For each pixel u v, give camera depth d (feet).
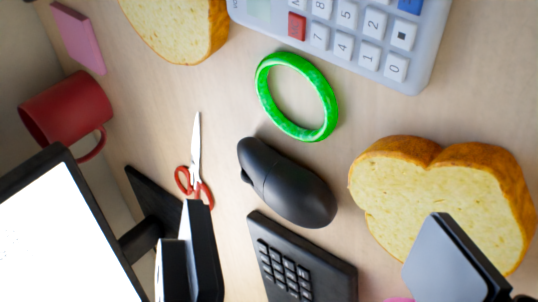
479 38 0.765
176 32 1.251
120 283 2.332
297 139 1.228
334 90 1.076
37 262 1.883
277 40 1.107
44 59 2.207
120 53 1.727
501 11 0.714
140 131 2.051
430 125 0.945
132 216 3.062
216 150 1.659
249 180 1.368
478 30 0.758
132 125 2.075
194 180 1.960
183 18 1.187
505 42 0.739
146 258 3.327
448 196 0.926
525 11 0.689
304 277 1.630
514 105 0.792
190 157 1.849
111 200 2.873
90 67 1.922
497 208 0.858
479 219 0.905
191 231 0.415
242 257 2.110
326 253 1.526
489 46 0.761
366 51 0.875
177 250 0.429
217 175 1.776
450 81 0.853
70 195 1.874
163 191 2.260
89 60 1.885
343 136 1.150
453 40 0.800
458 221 0.948
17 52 2.096
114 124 2.230
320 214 1.260
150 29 1.334
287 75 1.158
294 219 1.320
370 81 0.986
